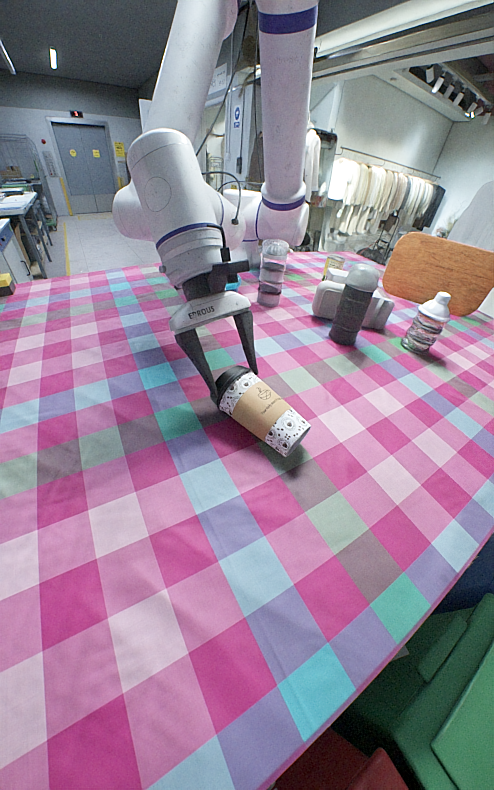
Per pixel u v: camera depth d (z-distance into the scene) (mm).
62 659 208
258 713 196
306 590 272
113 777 161
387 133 3855
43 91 4788
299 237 898
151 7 2530
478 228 1570
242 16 2376
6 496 312
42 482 333
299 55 461
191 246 322
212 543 303
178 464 379
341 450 422
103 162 6263
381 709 366
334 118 3310
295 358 598
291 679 214
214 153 5881
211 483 363
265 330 678
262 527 323
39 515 301
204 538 307
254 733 186
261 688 208
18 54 3729
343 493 365
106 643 221
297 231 874
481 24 1176
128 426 420
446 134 4447
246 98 2783
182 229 313
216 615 249
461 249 797
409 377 590
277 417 375
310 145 2800
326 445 427
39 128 5137
